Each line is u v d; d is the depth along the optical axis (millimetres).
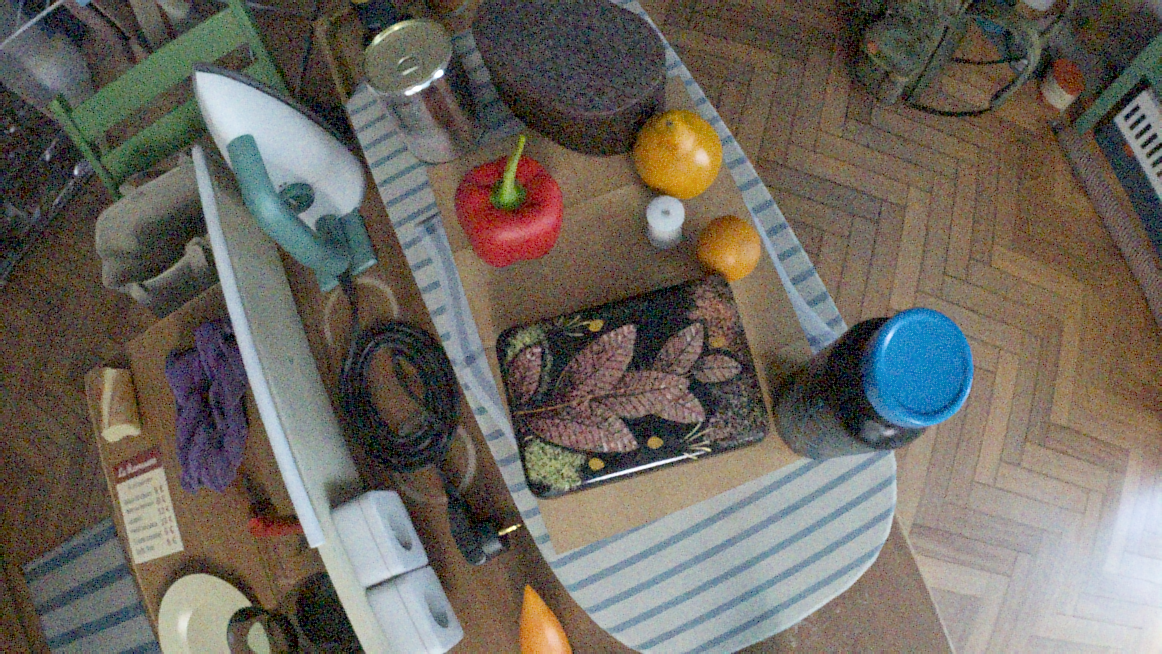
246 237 607
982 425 1336
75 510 1560
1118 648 1135
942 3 1132
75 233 1768
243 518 736
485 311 542
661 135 477
